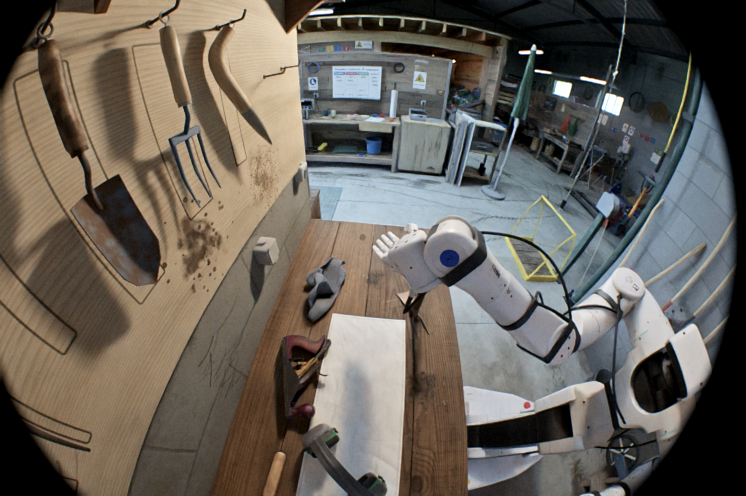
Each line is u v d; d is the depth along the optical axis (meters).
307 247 1.027
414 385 0.574
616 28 2.268
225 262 0.463
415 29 4.401
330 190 3.174
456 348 0.659
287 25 0.522
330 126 3.736
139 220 0.209
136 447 0.160
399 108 3.385
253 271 0.639
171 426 0.264
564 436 0.341
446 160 3.678
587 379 0.980
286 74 0.620
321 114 3.587
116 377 0.173
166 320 0.287
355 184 3.319
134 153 0.211
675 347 0.118
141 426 0.186
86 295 0.152
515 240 2.354
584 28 3.476
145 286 0.249
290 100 0.694
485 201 3.070
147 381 0.225
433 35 4.080
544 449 0.362
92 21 0.079
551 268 2.028
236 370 0.530
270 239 0.659
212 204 0.403
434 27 3.903
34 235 0.089
